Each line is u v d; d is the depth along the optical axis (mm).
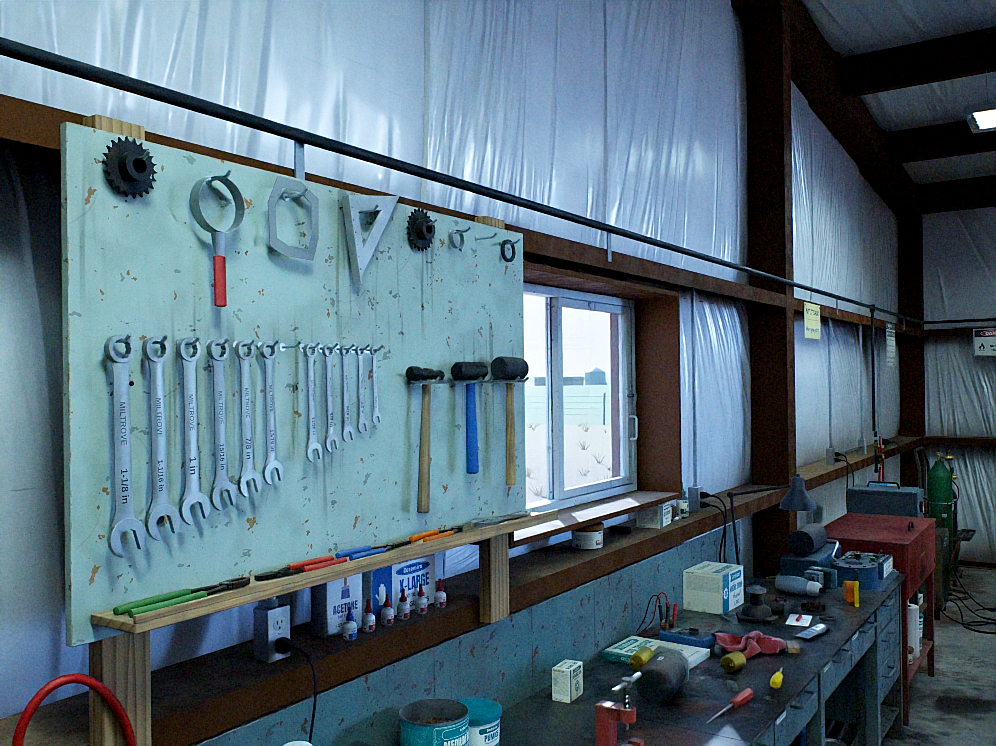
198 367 1541
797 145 5675
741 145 4749
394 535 1966
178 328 1509
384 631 2055
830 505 6231
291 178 1726
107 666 1413
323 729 1847
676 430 3486
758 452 4790
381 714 1997
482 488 2251
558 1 3120
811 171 5973
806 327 5031
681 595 3449
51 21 1608
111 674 1418
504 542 2366
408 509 2007
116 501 1374
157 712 1563
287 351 1712
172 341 1498
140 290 1449
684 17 4106
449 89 2596
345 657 1915
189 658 1868
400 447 1987
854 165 7065
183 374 1488
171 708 1582
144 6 1759
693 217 4181
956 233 8390
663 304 3515
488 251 2287
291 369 1720
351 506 1854
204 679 1736
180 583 1505
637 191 3666
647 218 3758
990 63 5442
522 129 2928
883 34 5399
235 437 1606
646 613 3069
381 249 1943
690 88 4140
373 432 1913
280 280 1700
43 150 1616
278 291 1695
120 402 1385
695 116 4195
